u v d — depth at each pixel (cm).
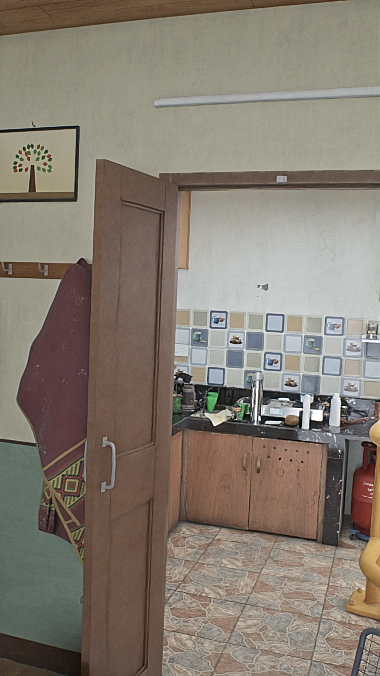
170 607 319.5
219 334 495.3
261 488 424.6
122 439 209.3
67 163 244.0
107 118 238.4
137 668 228.7
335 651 283.8
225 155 224.9
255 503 426.5
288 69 216.3
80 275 235.3
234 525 431.9
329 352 469.6
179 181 229.9
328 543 410.3
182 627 300.3
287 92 214.3
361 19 207.9
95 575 198.4
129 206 203.3
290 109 216.9
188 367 504.7
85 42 239.6
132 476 214.6
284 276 477.6
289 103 216.9
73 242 245.5
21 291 254.0
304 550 400.2
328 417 443.7
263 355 485.3
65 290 234.0
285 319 478.4
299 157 216.8
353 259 461.1
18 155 250.5
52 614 257.6
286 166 218.4
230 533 424.6
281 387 482.2
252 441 425.0
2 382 259.1
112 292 196.3
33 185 249.2
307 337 474.1
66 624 255.8
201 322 499.4
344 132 211.7
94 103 239.7
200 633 295.5
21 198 251.2
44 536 256.7
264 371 485.6
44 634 259.4
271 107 218.9
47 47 244.8
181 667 267.0
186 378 488.8
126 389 209.4
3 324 257.4
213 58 224.4
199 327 500.1
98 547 198.9
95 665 201.7
